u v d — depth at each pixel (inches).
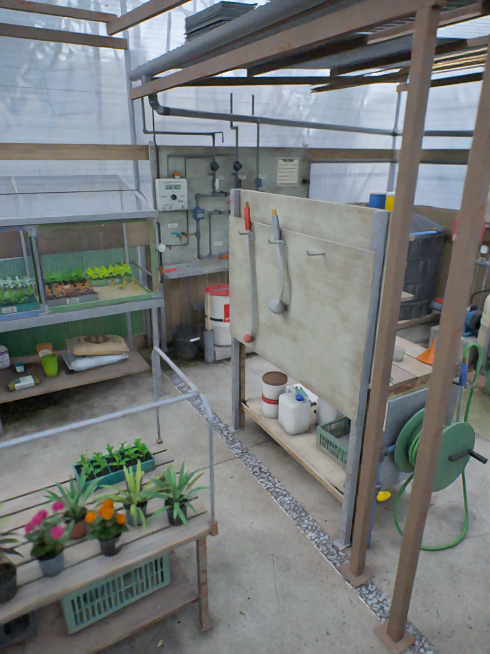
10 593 53.31
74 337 145.05
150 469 75.45
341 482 92.45
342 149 188.19
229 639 71.07
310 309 83.11
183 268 161.28
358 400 75.96
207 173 159.96
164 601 69.79
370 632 72.30
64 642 63.84
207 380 151.58
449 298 51.23
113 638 64.42
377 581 80.92
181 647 69.87
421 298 172.51
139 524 64.44
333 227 76.79
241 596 77.97
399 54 144.58
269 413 114.06
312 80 167.39
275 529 91.90
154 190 152.54
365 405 77.33
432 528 92.48
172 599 70.11
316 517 95.01
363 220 70.45
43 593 54.53
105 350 140.19
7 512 66.70
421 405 83.28
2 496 69.75
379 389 67.63
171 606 69.03
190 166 156.10
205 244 168.31
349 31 61.06
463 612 75.58
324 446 101.16
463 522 94.06
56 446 117.08
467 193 47.15
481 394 144.28
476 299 183.65
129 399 139.56
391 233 60.44
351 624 73.50
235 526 92.55
